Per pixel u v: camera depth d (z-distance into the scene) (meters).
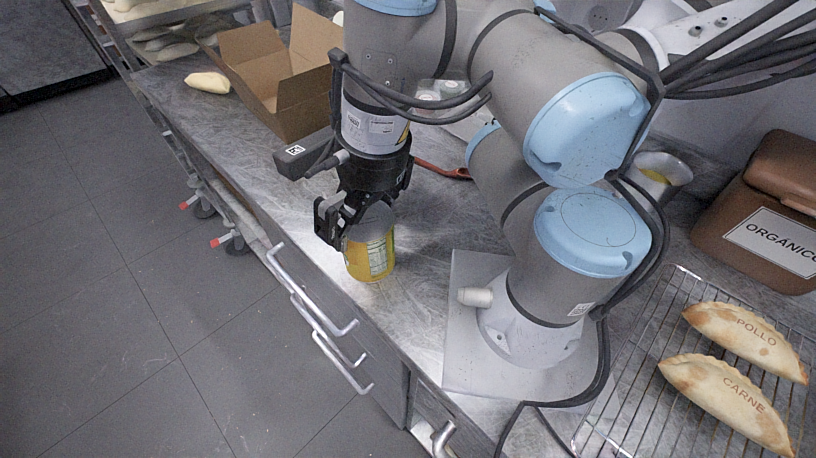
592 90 0.159
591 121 0.157
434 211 0.567
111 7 0.969
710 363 0.368
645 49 0.172
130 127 2.211
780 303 0.467
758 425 0.326
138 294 1.444
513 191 0.326
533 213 0.304
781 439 0.320
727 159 0.554
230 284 1.481
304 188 0.597
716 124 0.539
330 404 1.184
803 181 0.392
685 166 0.548
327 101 0.656
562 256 0.262
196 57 0.914
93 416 1.149
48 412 1.155
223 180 1.080
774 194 0.407
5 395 1.186
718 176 0.557
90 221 1.697
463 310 0.439
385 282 0.478
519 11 0.219
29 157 2.004
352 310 0.510
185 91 0.801
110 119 2.266
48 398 1.182
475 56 0.228
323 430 1.133
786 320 0.451
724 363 0.369
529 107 0.180
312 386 1.221
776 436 0.320
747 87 0.167
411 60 0.232
